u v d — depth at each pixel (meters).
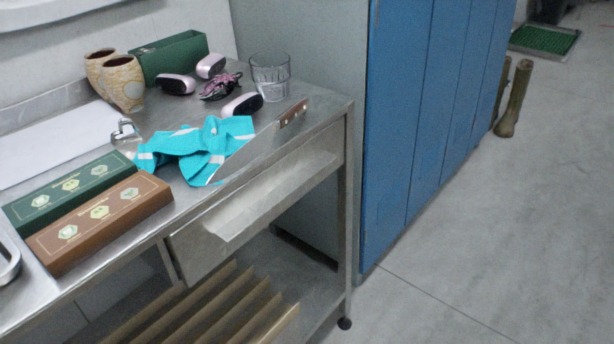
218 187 0.636
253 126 0.785
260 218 0.693
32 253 0.535
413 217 1.777
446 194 1.891
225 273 1.273
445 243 1.648
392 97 1.088
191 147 0.668
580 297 1.401
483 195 1.874
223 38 1.198
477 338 1.305
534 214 1.756
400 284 1.496
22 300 0.473
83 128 0.807
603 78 2.834
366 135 1.069
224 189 0.646
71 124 0.825
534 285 1.458
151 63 0.924
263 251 1.365
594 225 1.680
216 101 0.879
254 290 1.189
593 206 1.774
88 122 0.827
